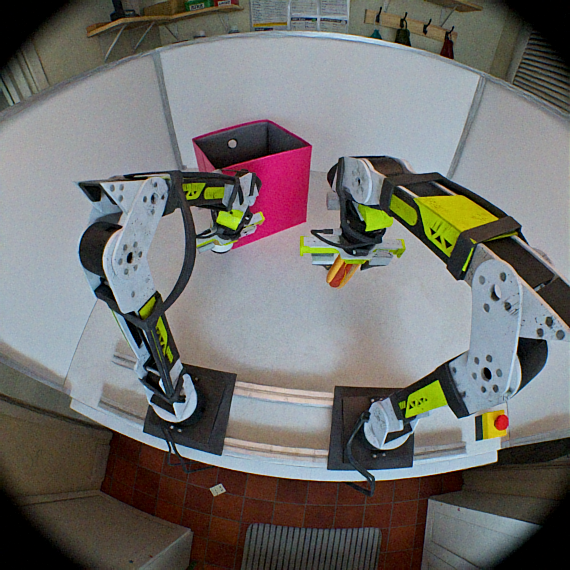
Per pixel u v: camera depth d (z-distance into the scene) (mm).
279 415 517
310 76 729
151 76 684
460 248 157
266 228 800
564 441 903
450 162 893
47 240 455
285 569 724
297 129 918
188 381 405
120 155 679
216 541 814
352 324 648
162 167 961
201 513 908
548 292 105
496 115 549
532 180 448
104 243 198
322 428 499
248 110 866
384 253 437
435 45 899
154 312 253
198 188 302
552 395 331
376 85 714
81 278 602
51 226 461
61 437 731
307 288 713
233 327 643
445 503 736
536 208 446
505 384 125
